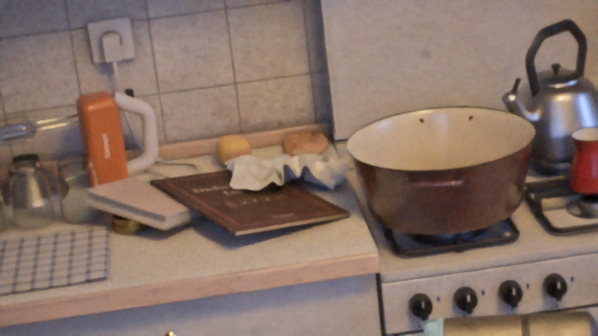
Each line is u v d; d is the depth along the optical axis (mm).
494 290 2450
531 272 2447
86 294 2359
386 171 2411
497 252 2464
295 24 2883
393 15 2842
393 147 2656
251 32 2878
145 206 2538
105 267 2434
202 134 2936
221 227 2563
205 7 2852
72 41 2846
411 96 2891
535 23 2876
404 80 2881
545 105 2697
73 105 2888
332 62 2855
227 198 2587
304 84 2925
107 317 2406
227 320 2432
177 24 2857
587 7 2878
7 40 2830
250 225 2457
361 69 2865
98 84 2879
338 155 2894
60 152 2916
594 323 1495
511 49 2886
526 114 2686
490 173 2395
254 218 2492
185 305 2415
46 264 2477
